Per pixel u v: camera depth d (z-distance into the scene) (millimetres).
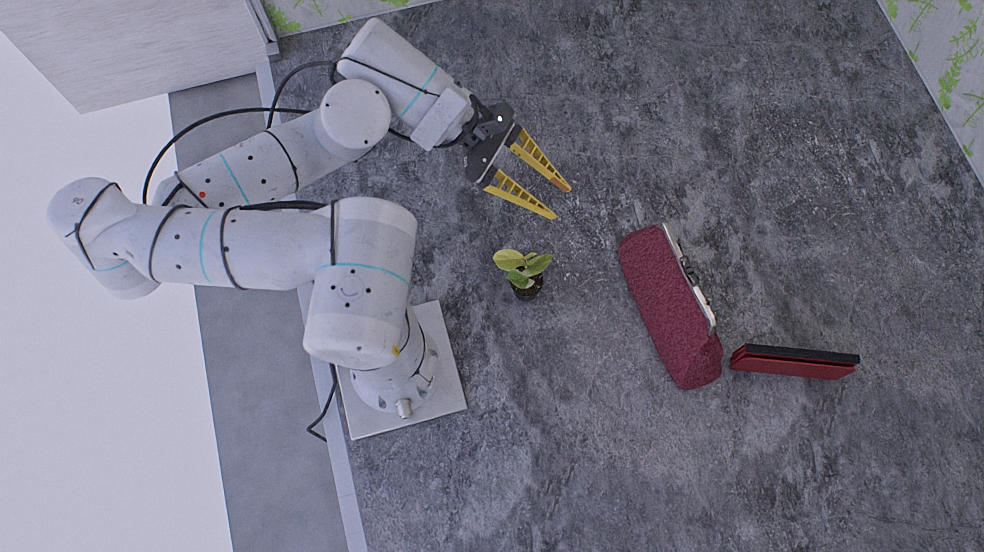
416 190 1404
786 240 1363
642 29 1532
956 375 1271
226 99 2474
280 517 2002
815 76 1490
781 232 1369
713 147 1433
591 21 1540
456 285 1337
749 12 1547
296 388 2127
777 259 1350
